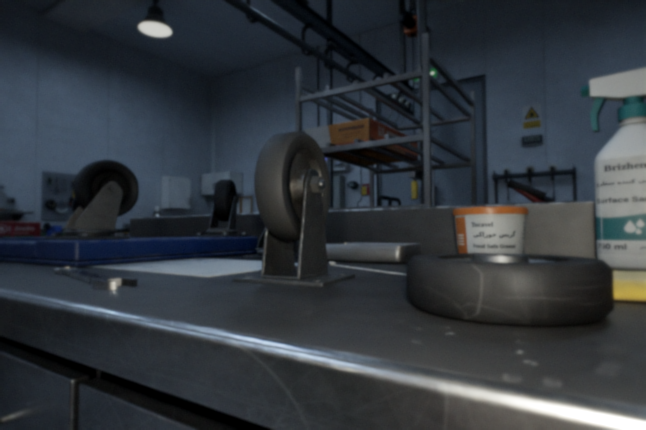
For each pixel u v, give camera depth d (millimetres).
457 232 625
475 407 141
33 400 391
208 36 6514
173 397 402
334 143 2051
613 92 543
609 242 528
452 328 221
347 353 176
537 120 5018
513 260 260
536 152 5016
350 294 340
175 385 229
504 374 150
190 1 5521
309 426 178
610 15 4644
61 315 304
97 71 6348
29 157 5552
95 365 276
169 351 233
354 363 169
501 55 5275
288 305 291
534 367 157
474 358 169
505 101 5230
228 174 7517
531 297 215
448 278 237
